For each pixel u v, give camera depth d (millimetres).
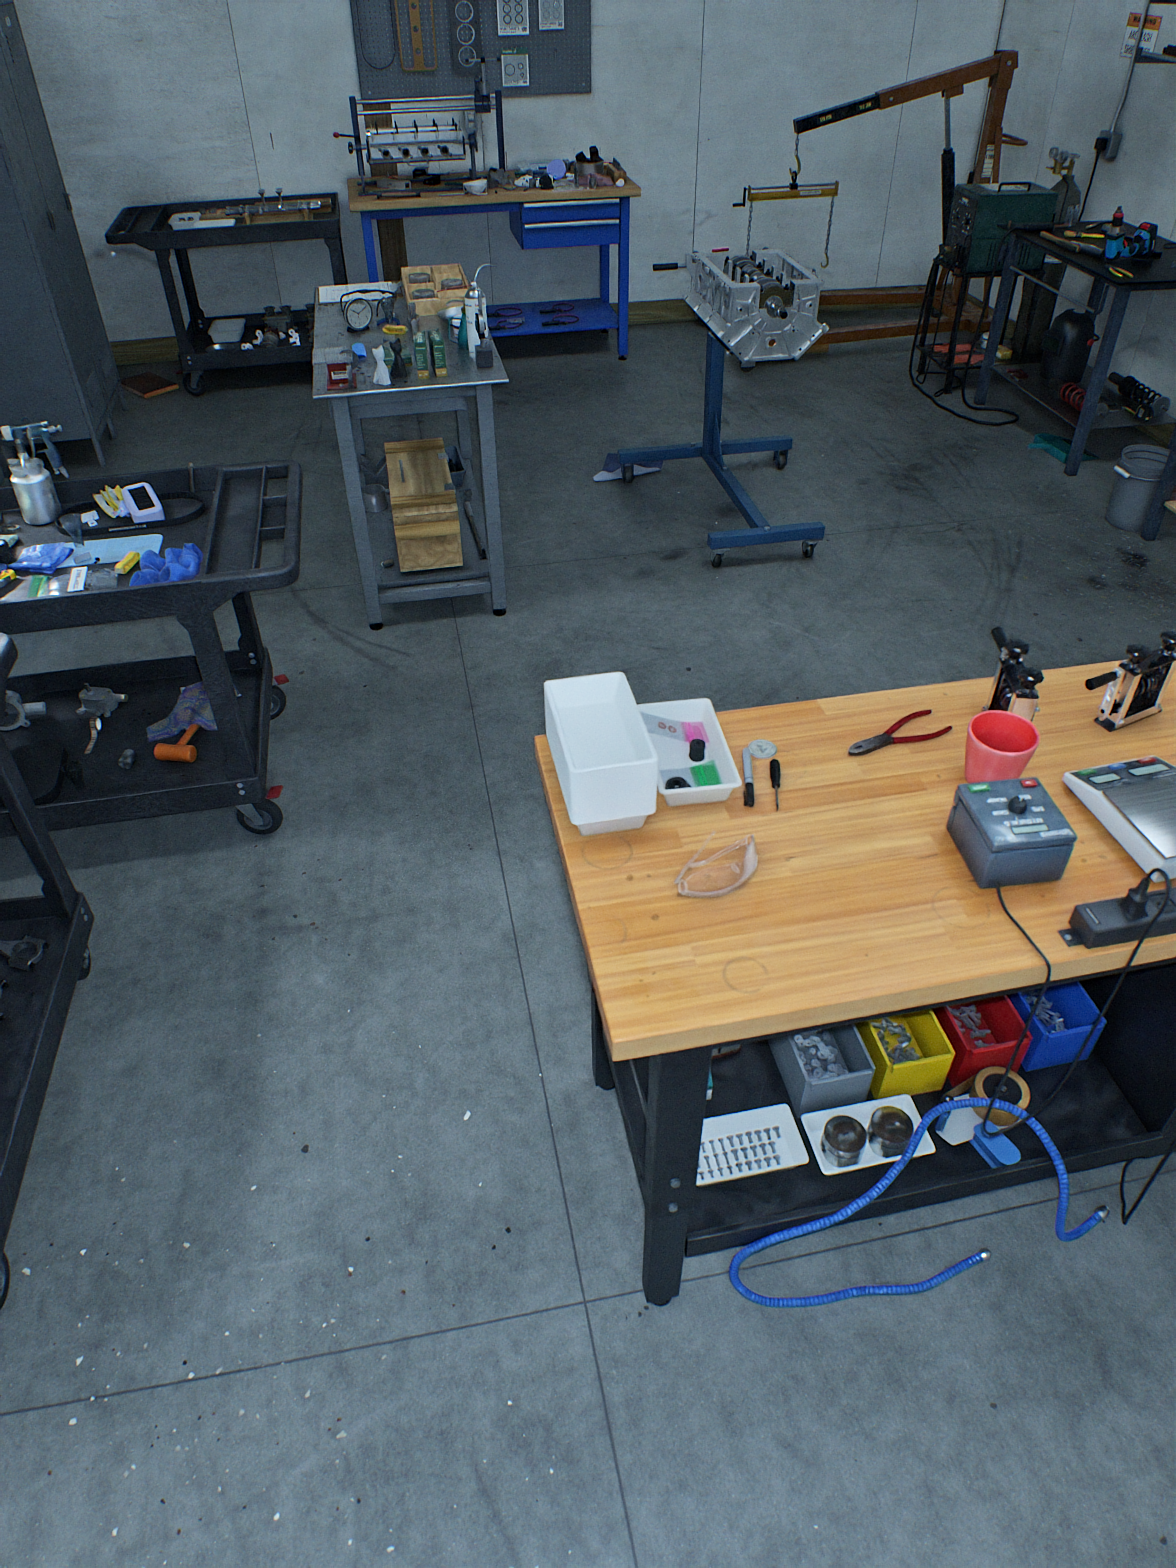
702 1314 1923
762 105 5708
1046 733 1722
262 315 5849
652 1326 1907
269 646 3654
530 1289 1961
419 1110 2256
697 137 5751
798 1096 2002
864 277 6447
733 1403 1805
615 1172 2143
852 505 4464
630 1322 1913
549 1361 1861
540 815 2976
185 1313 1925
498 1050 2373
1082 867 1485
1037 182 5578
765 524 4015
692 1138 1545
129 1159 2166
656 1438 1763
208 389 5596
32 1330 1897
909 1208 1907
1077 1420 1772
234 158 5370
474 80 5284
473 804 3014
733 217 6066
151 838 2912
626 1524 1665
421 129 5157
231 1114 2248
